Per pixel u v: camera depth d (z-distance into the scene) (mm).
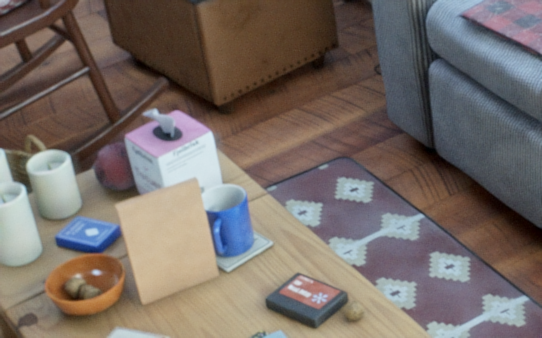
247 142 3716
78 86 4032
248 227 2499
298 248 2525
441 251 3254
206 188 2664
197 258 2441
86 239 2568
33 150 3775
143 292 2420
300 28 3852
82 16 4381
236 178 2722
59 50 4216
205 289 2453
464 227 3334
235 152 3682
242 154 3671
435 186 3480
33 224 2550
